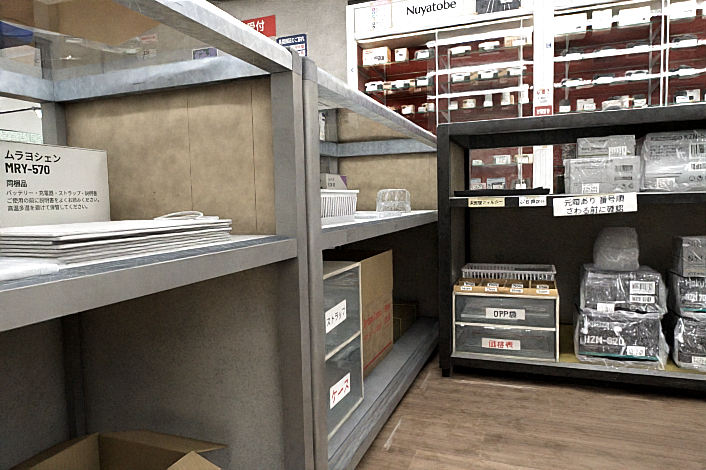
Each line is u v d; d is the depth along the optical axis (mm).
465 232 2256
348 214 1294
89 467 880
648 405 1502
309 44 4195
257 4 4345
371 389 1464
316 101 899
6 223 749
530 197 1620
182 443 892
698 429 1343
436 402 1562
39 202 801
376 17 3495
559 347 1824
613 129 1962
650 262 2018
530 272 1851
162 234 627
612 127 1902
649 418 1416
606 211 1543
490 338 1729
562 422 1404
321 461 925
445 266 1741
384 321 1749
